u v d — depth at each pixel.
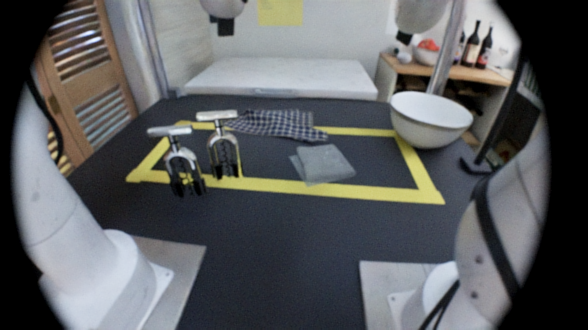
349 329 0.281
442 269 0.255
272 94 1.096
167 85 0.893
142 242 0.376
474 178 0.507
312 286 0.329
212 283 0.333
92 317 0.211
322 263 0.357
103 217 0.428
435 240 0.382
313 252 0.373
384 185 0.495
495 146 1.824
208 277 0.340
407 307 0.268
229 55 1.675
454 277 0.240
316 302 0.311
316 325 0.287
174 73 1.212
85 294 0.223
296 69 1.343
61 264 0.192
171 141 0.381
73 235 0.198
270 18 1.492
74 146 0.736
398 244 0.380
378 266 0.340
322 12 1.436
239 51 1.650
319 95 1.106
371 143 0.627
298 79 1.196
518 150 1.507
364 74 1.268
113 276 0.247
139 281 0.268
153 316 0.284
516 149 1.524
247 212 0.440
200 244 0.385
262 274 0.344
